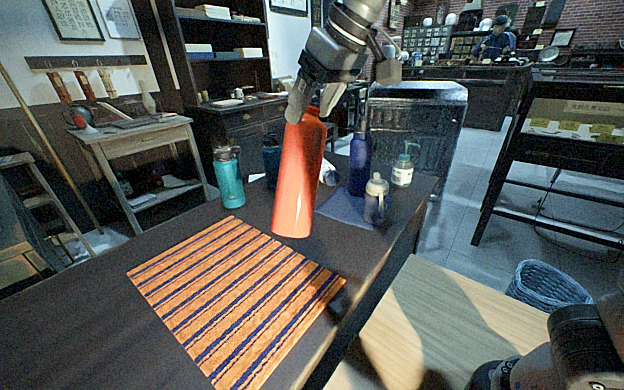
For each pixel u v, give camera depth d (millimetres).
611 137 1160
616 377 211
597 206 2122
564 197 2261
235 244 629
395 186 894
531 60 4536
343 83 390
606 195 2278
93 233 1927
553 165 1284
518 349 462
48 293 513
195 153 1973
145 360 396
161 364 390
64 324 452
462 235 1822
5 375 381
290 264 566
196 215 755
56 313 472
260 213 758
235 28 2393
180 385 365
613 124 1440
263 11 2330
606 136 1168
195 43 2146
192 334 427
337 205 788
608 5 4016
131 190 1889
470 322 510
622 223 1910
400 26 5358
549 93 1178
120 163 1984
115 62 1772
